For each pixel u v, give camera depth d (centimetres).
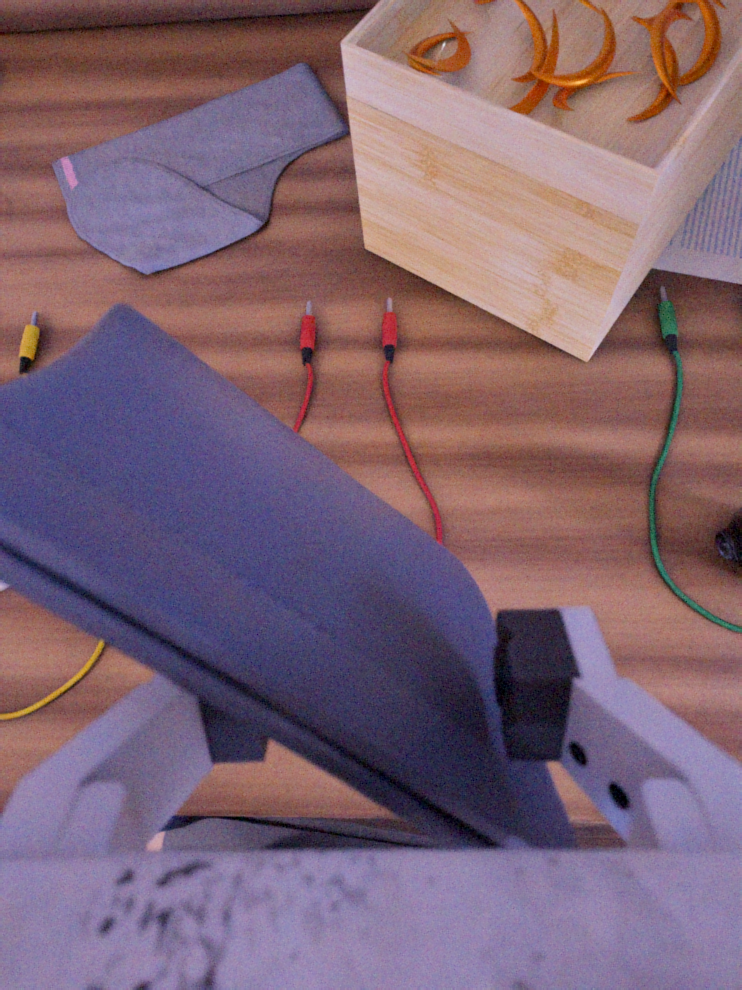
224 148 53.8
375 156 41.0
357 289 48.4
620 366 44.6
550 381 44.6
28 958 6.2
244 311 48.5
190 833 101.6
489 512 41.6
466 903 6.5
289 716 8.8
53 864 7.0
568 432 43.2
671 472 41.7
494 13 39.0
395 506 42.2
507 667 10.6
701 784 8.3
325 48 57.7
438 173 39.0
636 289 46.4
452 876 6.8
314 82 55.4
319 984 6.0
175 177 52.7
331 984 6.0
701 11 36.2
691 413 43.0
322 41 58.0
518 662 10.3
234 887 6.7
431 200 41.2
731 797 8.2
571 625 10.9
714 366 44.1
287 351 47.0
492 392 44.6
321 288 48.7
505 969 6.0
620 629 38.5
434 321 47.0
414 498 42.3
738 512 37.3
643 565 39.8
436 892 6.6
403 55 38.4
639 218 33.4
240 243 50.8
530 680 10.0
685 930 6.2
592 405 43.7
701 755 8.7
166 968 6.1
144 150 54.6
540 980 5.9
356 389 45.5
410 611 12.4
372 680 10.0
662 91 35.3
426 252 45.6
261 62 57.6
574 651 10.4
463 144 36.3
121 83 58.0
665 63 34.9
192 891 6.7
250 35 58.9
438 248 44.5
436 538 41.3
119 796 8.5
